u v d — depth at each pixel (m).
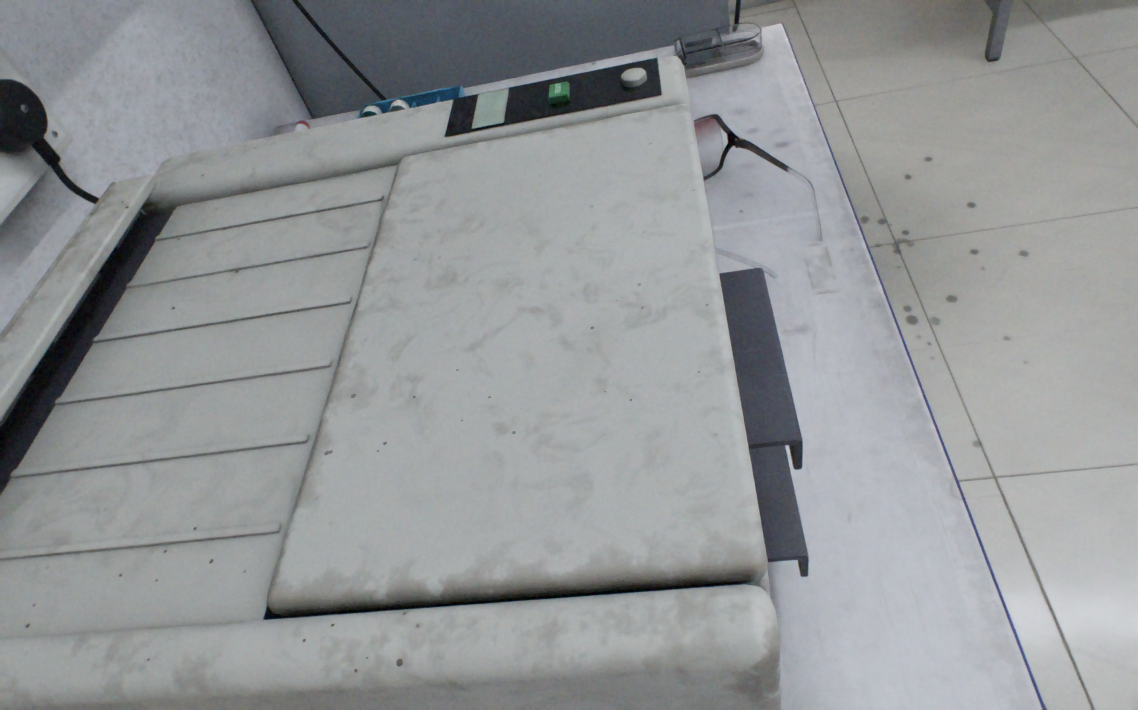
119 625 0.274
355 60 1.009
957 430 1.312
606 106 0.425
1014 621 1.090
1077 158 1.696
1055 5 2.123
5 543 0.314
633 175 0.375
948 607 0.401
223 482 0.309
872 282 0.566
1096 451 1.233
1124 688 1.006
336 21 0.970
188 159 0.497
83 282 0.395
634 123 0.407
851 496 0.455
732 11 2.524
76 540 0.306
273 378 0.345
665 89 0.422
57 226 0.614
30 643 0.268
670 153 0.381
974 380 1.372
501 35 0.979
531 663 0.224
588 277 0.332
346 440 0.299
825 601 0.417
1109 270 1.469
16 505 0.327
